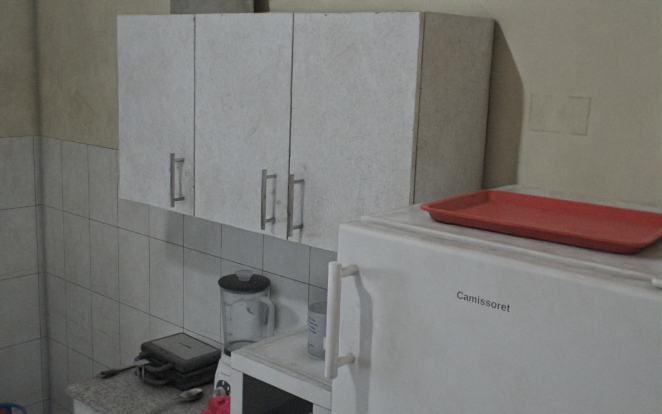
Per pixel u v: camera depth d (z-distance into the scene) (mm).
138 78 2217
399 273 1226
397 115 1625
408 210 1404
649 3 1560
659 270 1051
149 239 2817
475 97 1767
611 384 1014
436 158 1683
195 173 2097
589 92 1664
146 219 2814
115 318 3035
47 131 3208
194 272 2663
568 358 1051
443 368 1192
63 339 3333
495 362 1128
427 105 1625
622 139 1630
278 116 1860
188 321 2720
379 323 1266
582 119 1682
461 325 1160
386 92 1637
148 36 2161
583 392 1042
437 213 1298
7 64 3102
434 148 1671
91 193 3041
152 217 2788
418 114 1610
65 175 3155
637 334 983
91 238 3081
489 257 1117
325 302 1983
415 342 1222
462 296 1152
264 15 1850
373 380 1290
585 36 1655
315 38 1751
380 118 1656
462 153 1762
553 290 1053
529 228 1188
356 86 1689
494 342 1125
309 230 1837
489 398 1143
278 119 1861
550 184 1750
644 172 1608
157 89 2164
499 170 1832
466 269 1142
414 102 1593
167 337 2498
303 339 2042
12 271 3257
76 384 2345
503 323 1111
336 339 1264
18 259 3269
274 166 1890
